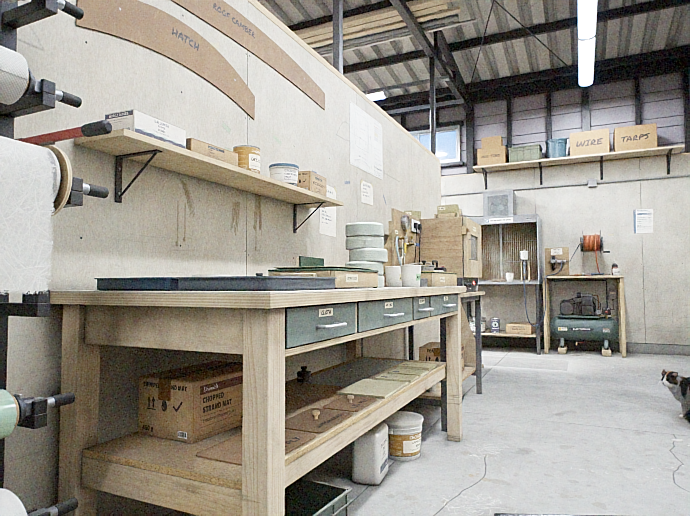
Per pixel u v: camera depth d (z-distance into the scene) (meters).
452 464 2.387
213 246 2.027
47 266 0.959
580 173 6.481
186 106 1.907
